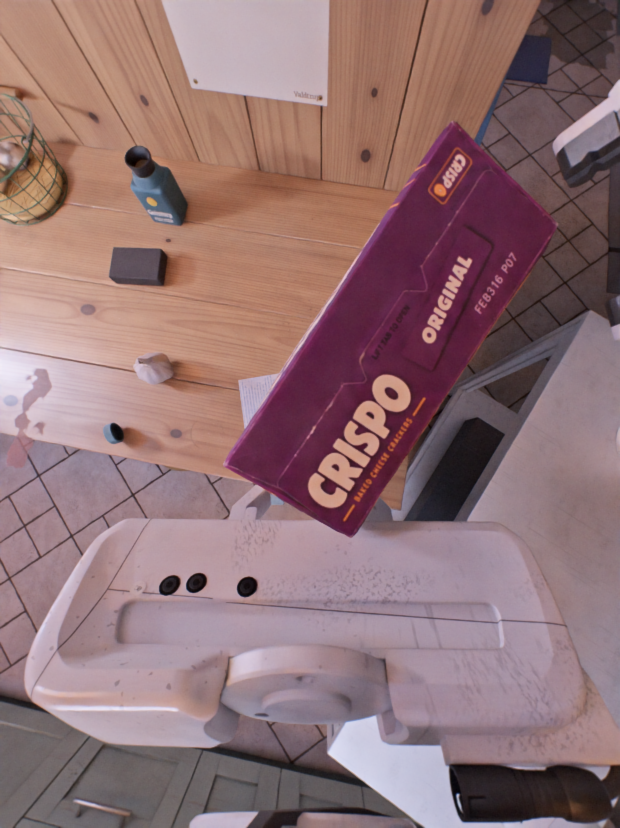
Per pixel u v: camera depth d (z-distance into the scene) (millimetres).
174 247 582
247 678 96
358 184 589
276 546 140
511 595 122
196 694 93
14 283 579
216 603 123
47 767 979
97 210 596
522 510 619
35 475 1391
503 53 374
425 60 394
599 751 97
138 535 145
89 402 545
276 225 584
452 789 97
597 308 1446
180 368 551
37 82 508
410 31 370
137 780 1000
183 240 584
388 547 140
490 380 1078
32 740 1058
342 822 70
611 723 102
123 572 131
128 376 550
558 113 1589
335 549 139
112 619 116
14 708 1150
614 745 98
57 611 114
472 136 471
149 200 527
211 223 587
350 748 568
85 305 570
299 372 119
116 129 567
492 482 627
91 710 91
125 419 540
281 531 146
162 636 114
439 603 122
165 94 492
